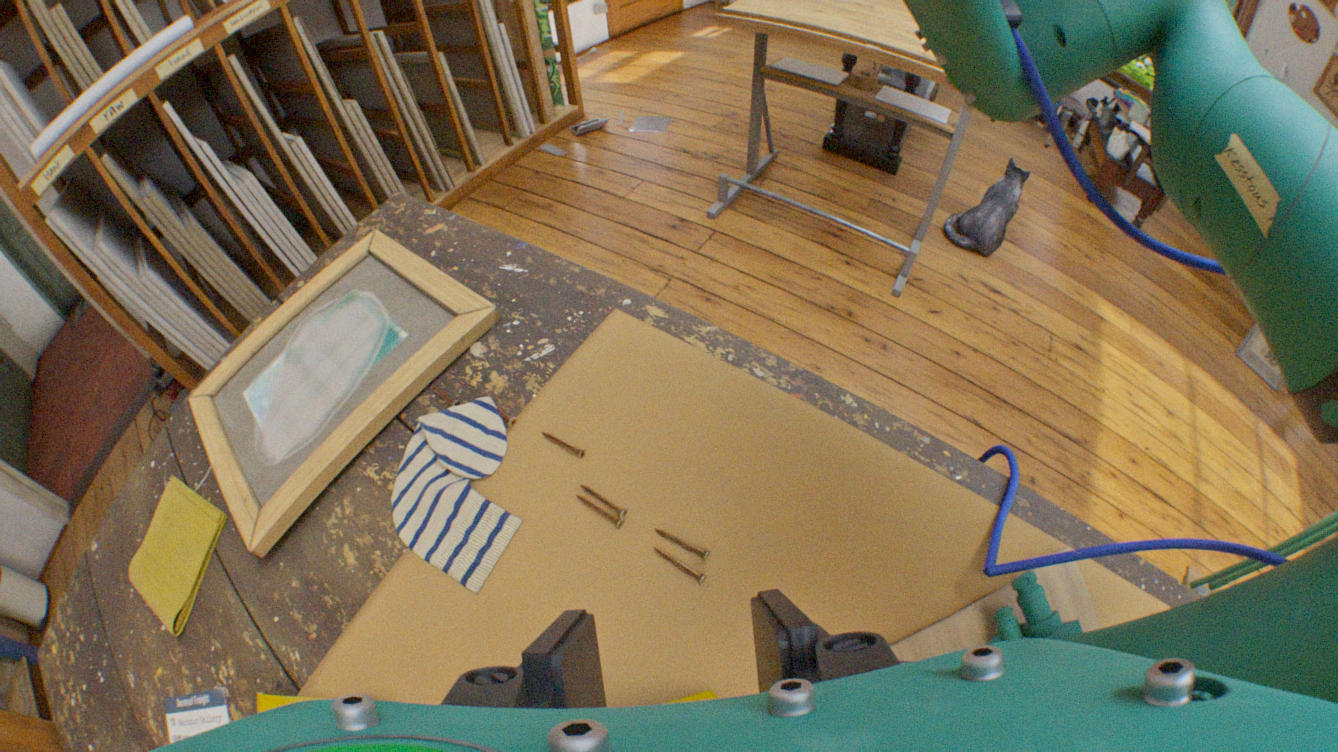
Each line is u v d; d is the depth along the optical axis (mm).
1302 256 53
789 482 316
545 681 77
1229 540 939
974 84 161
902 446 326
